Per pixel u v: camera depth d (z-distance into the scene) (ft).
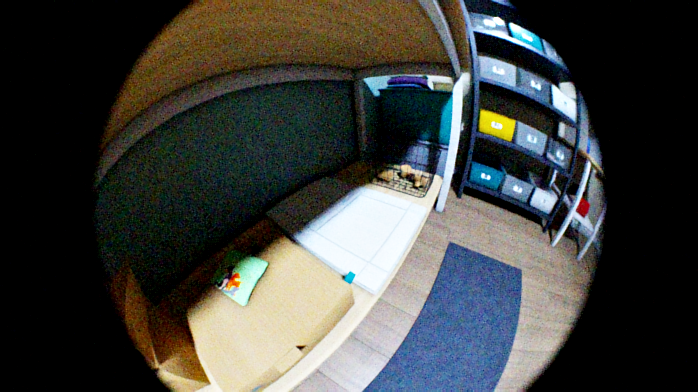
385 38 0.955
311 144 2.520
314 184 2.638
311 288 0.929
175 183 1.051
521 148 1.692
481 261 1.856
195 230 1.381
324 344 0.863
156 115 0.536
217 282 0.869
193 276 1.270
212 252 1.631
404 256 1.463
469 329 1.130
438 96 2.387
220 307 0.746
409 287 1.840
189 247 1.323
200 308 0.690
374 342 1.319
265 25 0.460
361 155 3.523
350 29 0.774
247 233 1.923
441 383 0.687
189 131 1.018
